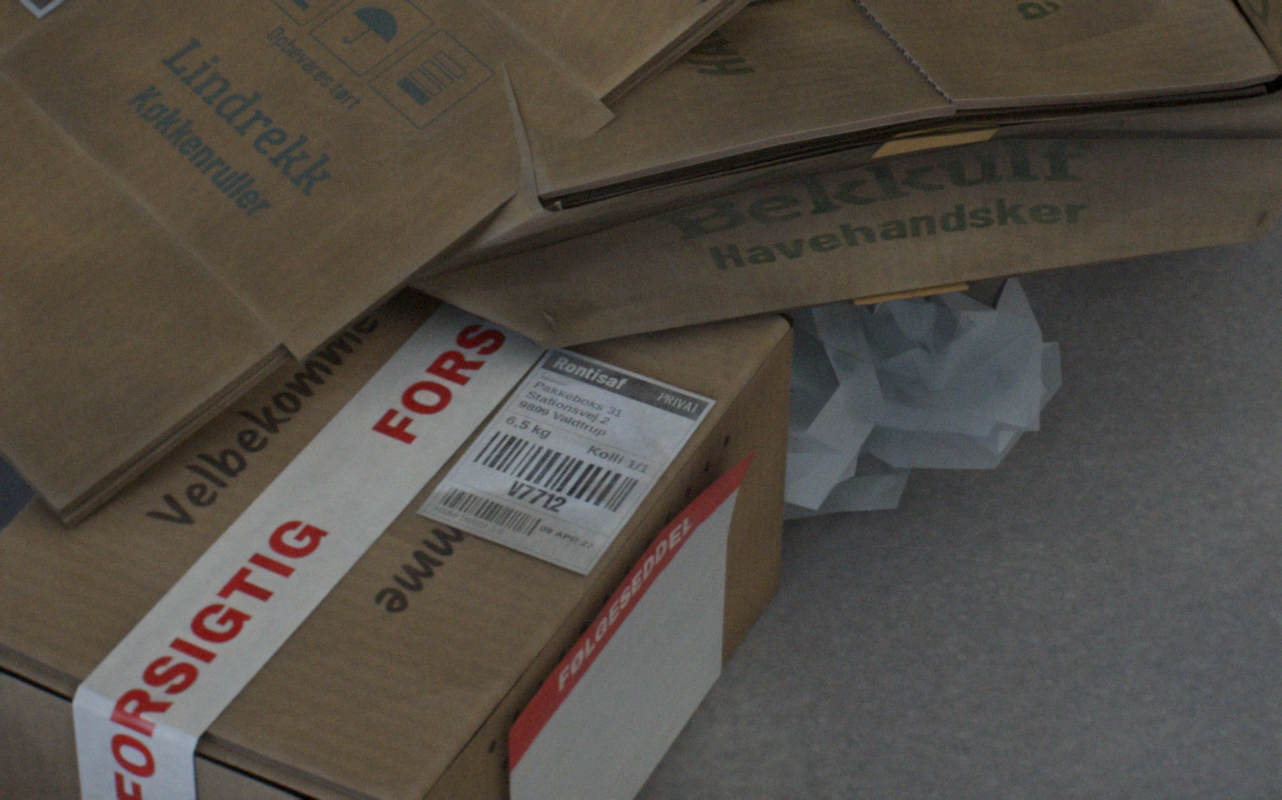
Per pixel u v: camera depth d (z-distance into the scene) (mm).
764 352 1251
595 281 1251
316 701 1098
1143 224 1314
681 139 1222
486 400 1219
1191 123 1309
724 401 1227
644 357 1243
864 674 1324
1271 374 1480
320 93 1255
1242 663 1337
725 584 1286
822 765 1284
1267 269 1540
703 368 1240
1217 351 1492
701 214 1280
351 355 1238
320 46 1270
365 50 1265
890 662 1330
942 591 1363
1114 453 1434
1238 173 1330
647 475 1190
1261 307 1518
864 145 1235
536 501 1177
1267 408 1462
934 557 1379
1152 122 1303
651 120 1231
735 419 1239
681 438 1206
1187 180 1325
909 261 1283
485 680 1109
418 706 1099
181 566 1146
